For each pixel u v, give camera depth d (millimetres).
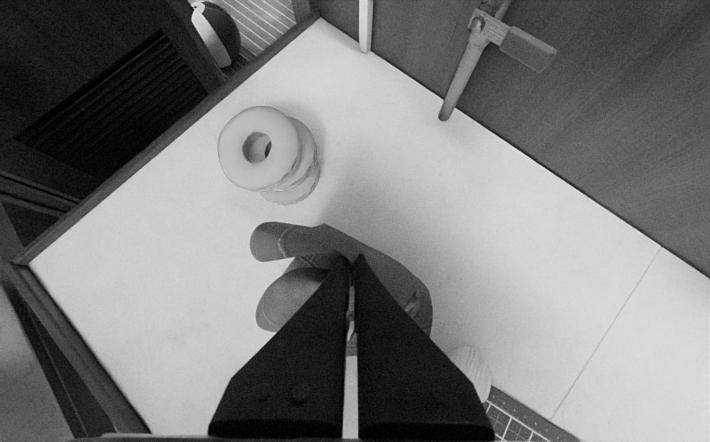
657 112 259
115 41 931
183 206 394
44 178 1154
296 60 459
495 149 401
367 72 447
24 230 1227
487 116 397
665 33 219
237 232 380
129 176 404
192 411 322
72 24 829
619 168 322
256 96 441
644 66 242
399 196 386
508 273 353
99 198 391
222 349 340
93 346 346
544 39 278
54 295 365
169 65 1109
